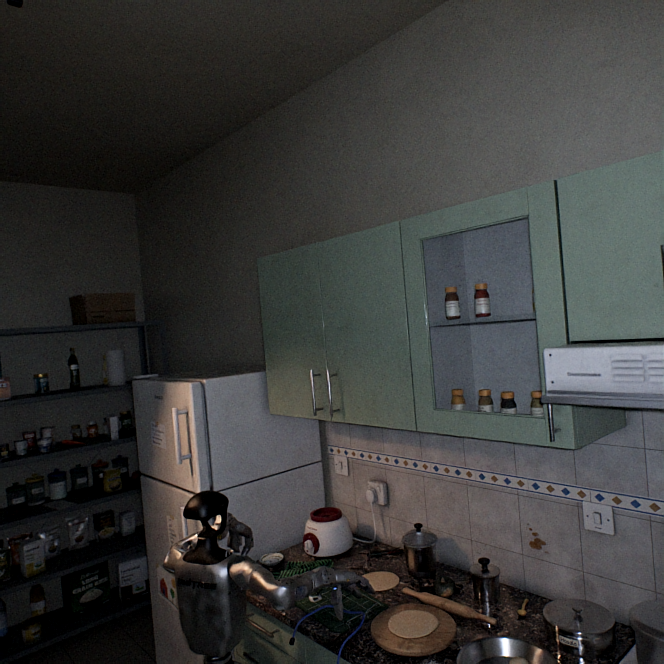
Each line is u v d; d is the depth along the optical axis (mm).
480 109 1815
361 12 1907
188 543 1944
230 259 3060
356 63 2226
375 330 1789
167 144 3038
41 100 2375
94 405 3745
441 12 1903
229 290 3092
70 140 2861
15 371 3439
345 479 2441
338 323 1923
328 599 1843
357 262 1830
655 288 1160
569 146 1603
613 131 1510
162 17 1839
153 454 2410
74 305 3524
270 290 2219
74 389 3488
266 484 2310
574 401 1125
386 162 2141
